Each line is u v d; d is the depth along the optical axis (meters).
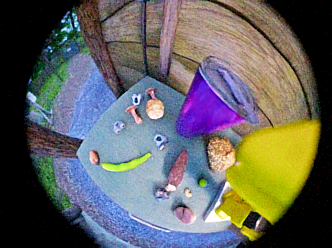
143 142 0.177
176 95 0.255
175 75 0.301
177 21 0.111
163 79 0.354
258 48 0.066
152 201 0.114
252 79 0.131
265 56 0.066
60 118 0.492
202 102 0.066
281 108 0.094
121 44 0.270
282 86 0.066
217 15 0.063
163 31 0.141
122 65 0.445
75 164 0.381
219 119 0.062
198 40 0.144
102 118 0.178
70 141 0.189
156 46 0.217
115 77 0.581
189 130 0.127
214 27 0.094
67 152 0.146
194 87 0.072
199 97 0.067
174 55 0.229
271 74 0.079
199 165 0.172
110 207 0.306
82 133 0.582
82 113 0.684
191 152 0.185
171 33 0.140
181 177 0.134
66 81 0.819
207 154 0.178
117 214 0.282
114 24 0.151
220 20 0.071
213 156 0.160
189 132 0.135
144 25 0.132
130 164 0.141
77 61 1.326
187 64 0.235
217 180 0.155
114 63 0.474
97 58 0.313
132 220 0.291
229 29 0.079
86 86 0.885
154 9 0.091
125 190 0.114
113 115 0.189
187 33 0.139
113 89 0.662
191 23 0.109
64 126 0.491
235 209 0.054
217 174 0.164
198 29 0.117
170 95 0.251
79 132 0.571
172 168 0.145
